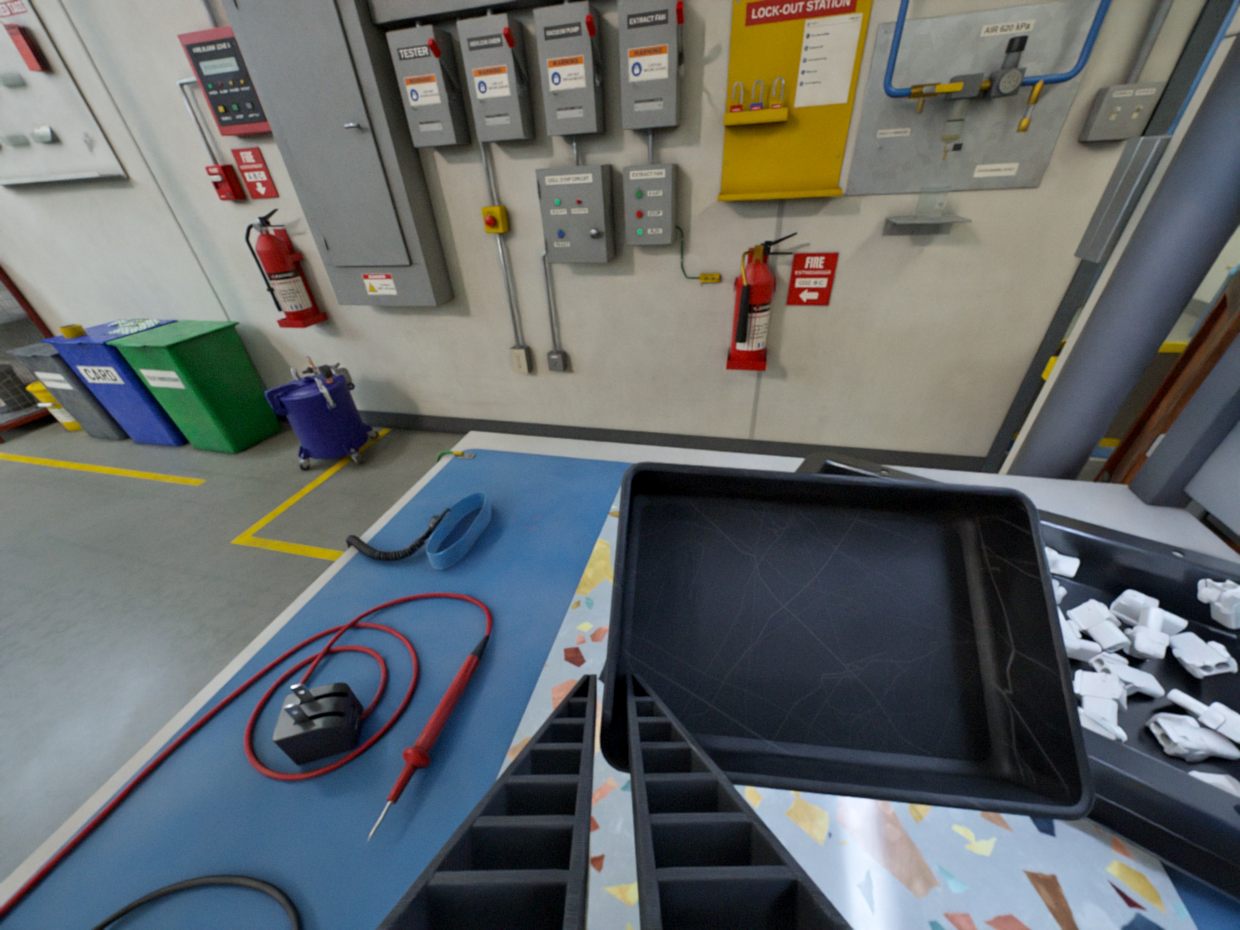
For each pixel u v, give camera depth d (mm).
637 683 145
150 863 241
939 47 1280
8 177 2312
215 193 2090
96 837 253
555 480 512
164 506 2120
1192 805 188
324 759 280
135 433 2612
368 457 2384
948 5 1237
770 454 2129
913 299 1643
